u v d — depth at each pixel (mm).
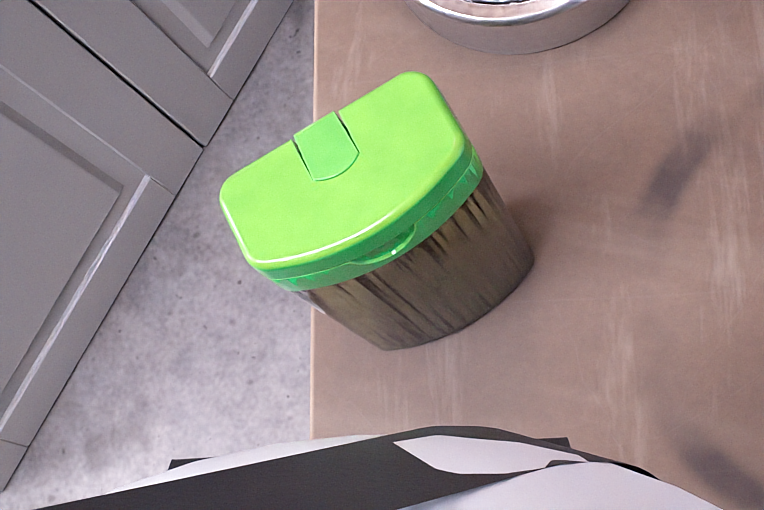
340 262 223
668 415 268
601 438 270
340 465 87
